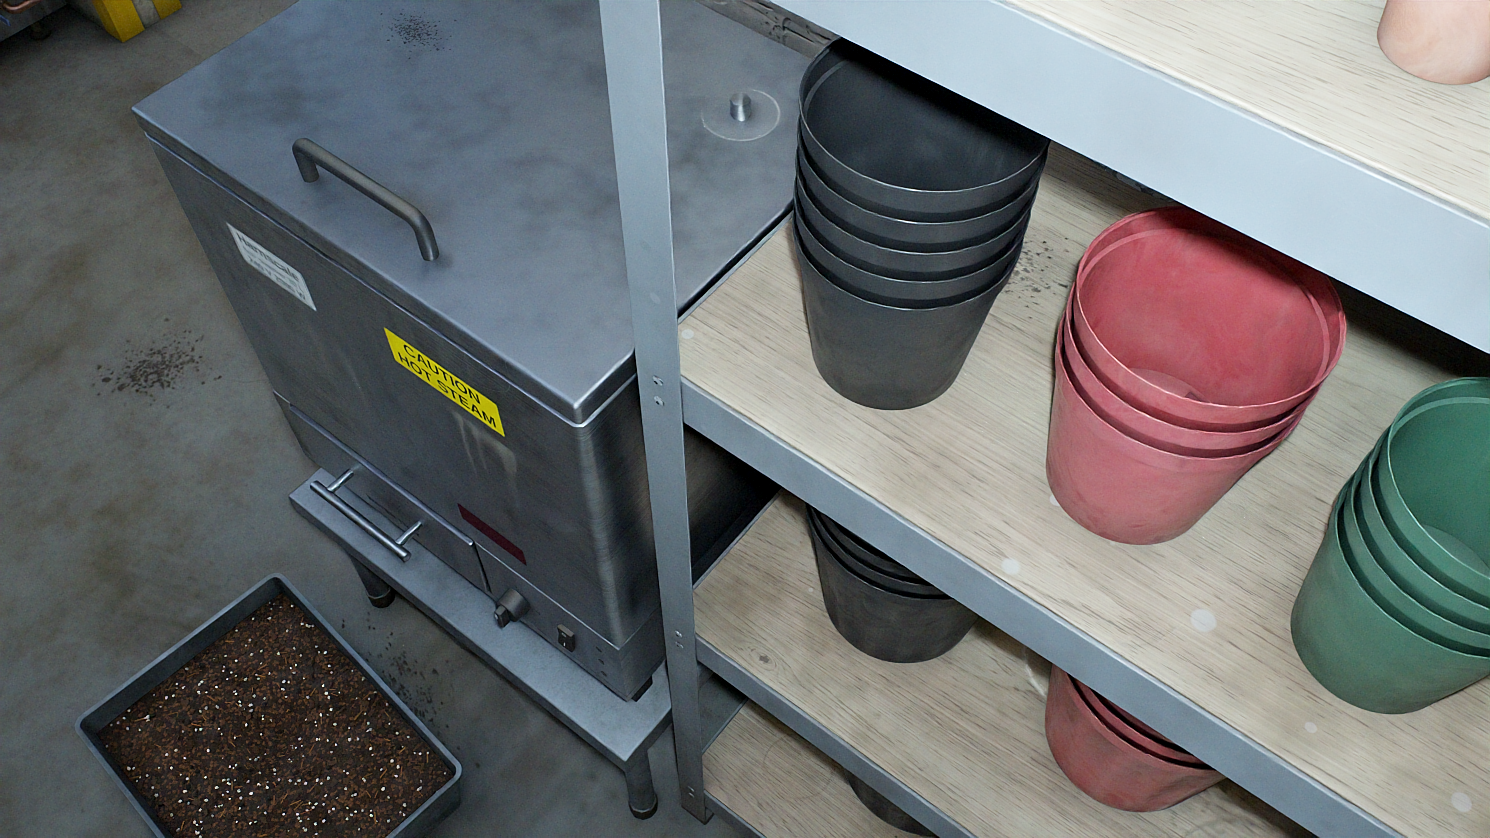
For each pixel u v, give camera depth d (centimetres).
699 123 107.1
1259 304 72.4
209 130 106.0
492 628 146.7
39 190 228.5
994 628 118.7
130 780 157.9
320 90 109.1
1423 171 42.7
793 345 86.8
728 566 122.2
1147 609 75.5
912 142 78.4
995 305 89.0
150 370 205.4
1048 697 109.3
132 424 199.2
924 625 106.9
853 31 53.5
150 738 160.8
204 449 196.7
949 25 50.0
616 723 140.2
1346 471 81.3
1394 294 45.3
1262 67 45.7
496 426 102.7
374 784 157.3
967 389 84.7
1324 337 67.5
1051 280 90.4
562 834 163.0
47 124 238.5
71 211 225.6
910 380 80.0
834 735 112.7
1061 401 72.5
